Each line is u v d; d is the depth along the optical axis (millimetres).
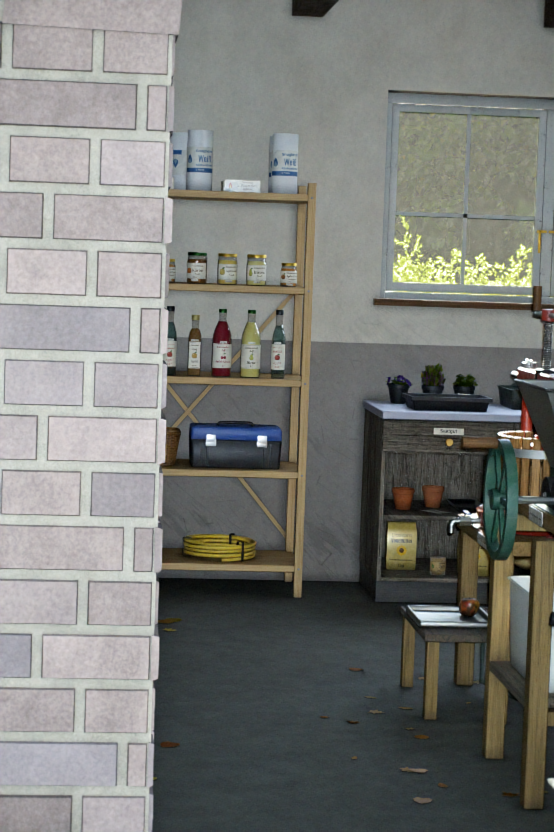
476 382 9073
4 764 2815
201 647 7446
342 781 5604
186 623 7919
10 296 2768
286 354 8983
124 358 2790
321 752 5925
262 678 6936
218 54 8847
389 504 8879
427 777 5680
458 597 6939
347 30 8891
